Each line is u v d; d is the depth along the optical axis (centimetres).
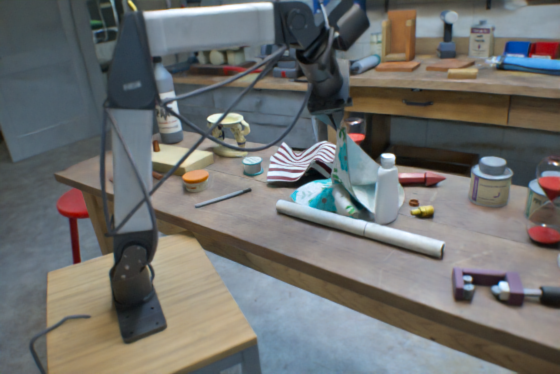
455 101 168.6
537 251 66.7
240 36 59.4
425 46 223.7
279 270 85.0
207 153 116.7
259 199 94.2
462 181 92.4
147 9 351.0
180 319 67.2
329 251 72.9
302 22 60.0
